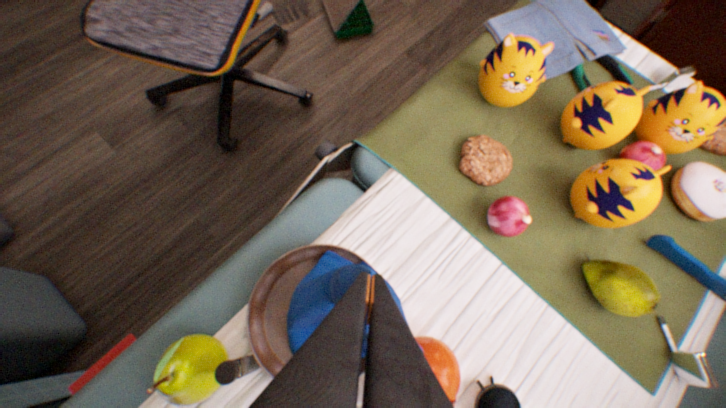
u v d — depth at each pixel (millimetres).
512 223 451
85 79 1451
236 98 1476
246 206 1314
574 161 551
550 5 641
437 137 546
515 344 448
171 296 1182
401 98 1542
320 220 488
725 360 465
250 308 414
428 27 1702
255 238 478
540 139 560
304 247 443
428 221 498
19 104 1388
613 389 439
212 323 431
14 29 1510
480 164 509
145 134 1385
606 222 456
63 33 1523
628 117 464
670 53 1009
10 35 1498
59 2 1580
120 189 1299
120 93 1441
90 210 1263
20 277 1048
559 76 610
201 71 1000
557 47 612
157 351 416
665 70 633
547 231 505
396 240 484
